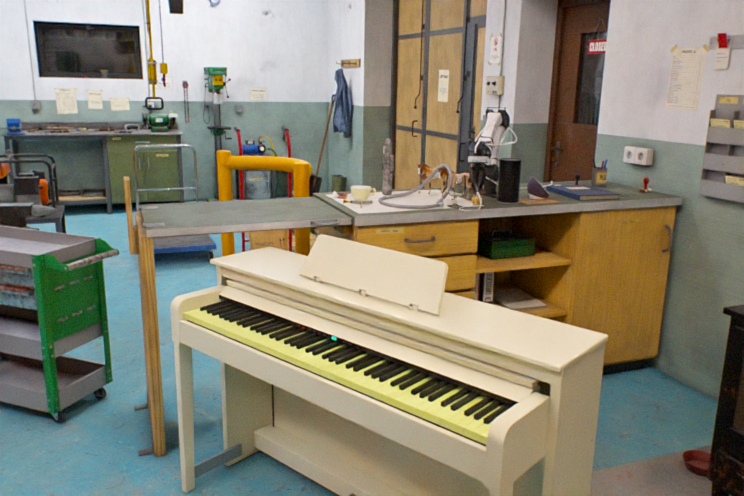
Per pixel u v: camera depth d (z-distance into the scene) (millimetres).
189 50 7935
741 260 3093
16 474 2587
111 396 3219
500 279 3722
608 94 3825
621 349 3454
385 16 7360
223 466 2654
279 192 8725
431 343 1853
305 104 8580
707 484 2589
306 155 8740
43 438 2842
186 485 2473
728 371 2274
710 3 3153
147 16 5601
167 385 3340
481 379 1729
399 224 2831
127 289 4830
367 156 7662
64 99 7583
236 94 8244
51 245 3110
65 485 2521
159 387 2650
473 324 1833
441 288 1891
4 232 3240
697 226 3309
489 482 1524
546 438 1700
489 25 4944
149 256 2518
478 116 5944
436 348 1848
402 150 7540
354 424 2446
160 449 2711
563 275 3316
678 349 3480
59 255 2834
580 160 4588
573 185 3501
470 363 1760
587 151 4514
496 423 1508
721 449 2356
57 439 2836
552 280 3404
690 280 3374
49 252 2784
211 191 8407
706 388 3332
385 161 3214
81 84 7610
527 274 3608
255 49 8202
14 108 7430
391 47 7466
